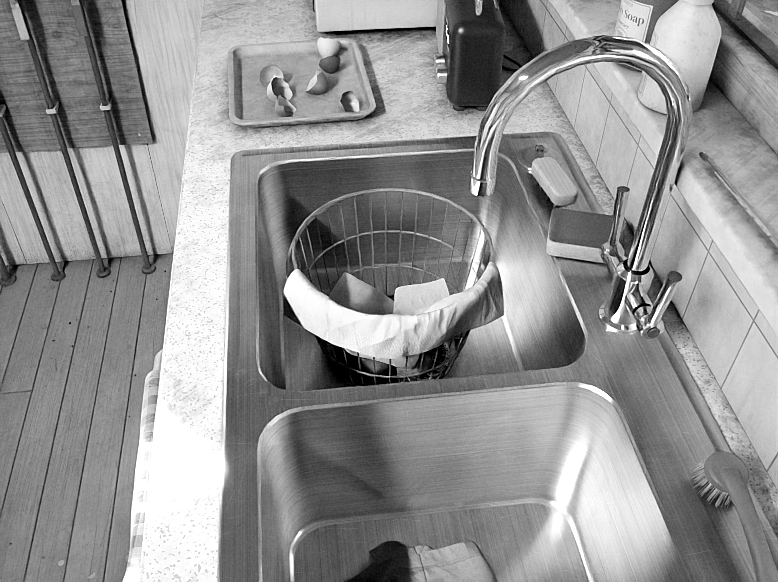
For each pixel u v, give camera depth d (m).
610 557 0.855
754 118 0.818
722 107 0.856
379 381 1.117
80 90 1.957
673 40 0.787
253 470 0.763
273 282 1.193
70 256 2.340
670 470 0.766
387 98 1.301
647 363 0.870
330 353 1.162
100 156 2.118
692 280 0.890
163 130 2.088
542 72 0.671
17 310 2.210
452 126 1.238
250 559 0.694
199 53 1.417
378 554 0.919
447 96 1.257
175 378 0.851
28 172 2.123
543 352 1.053
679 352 0.886
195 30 1.910
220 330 0.905
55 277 2.301
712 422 0.808
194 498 0.742
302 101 1.284
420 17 1.449
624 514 0.816
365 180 1.197
